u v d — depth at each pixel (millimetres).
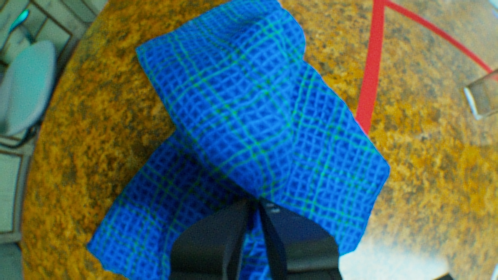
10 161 894
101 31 195
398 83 168
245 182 122
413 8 184
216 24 172
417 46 174
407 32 177
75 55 192
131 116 173
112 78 181
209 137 127
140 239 144
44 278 148
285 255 64
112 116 174
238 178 122
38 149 174
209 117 127
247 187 121
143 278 138
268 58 130
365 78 169
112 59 186
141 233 145
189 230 77
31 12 710
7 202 876
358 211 149
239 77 130
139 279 137
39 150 174
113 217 141
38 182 168
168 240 136
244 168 125
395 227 147
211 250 65
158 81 139
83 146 171
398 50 174
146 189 146
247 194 121
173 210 142
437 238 142
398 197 151
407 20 180
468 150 153
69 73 188
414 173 154
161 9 193
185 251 64
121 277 149
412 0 186
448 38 176
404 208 150
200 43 155
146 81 178
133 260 139
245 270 121
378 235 147
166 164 150
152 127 170
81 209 161
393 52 174
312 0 187
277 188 138
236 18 167
